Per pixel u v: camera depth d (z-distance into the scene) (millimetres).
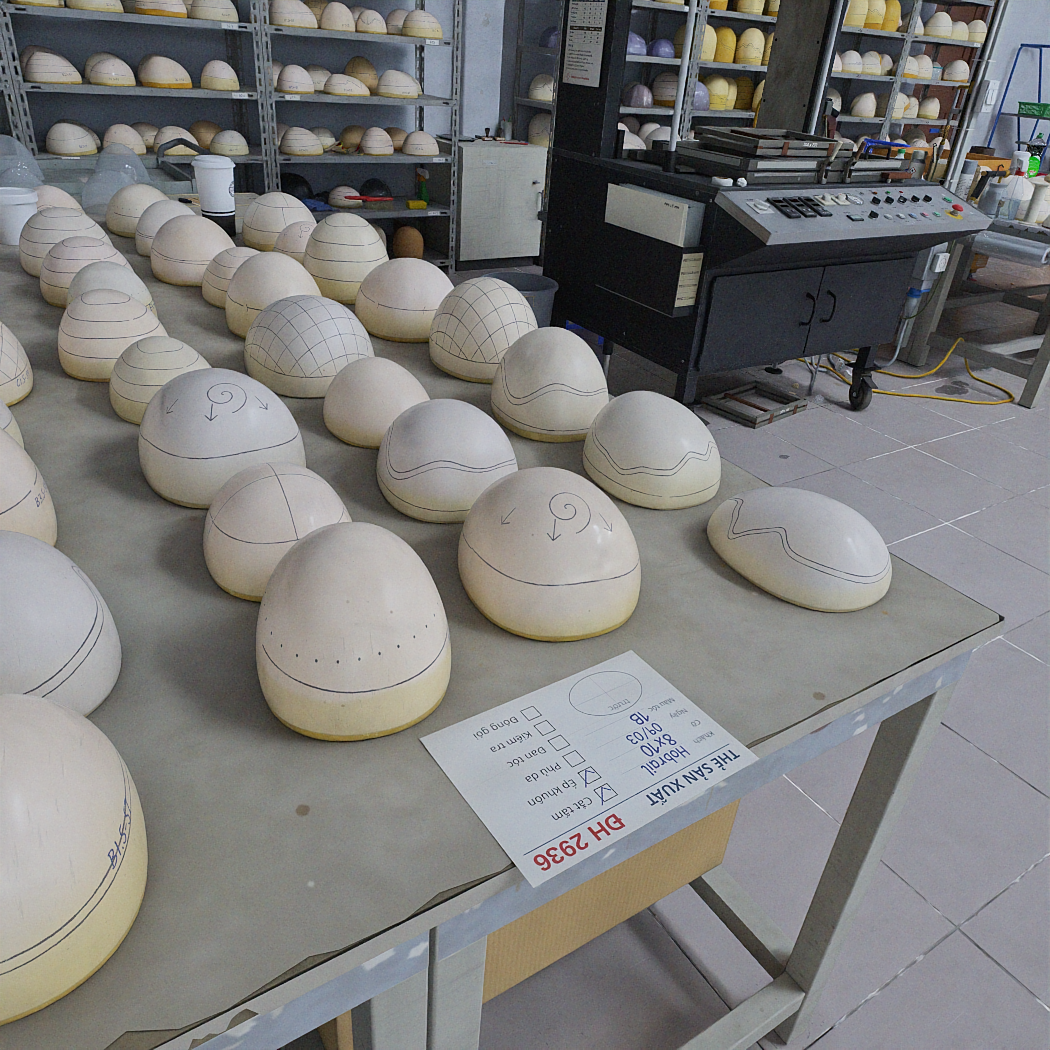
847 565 793
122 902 457
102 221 2019
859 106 6064
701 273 2576
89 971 444
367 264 1545
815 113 3244
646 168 2715
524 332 1254
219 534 748
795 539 809
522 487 749
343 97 4059
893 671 731
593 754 618
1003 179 3663
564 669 700
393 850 533
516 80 4946
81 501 877
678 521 937
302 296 1178
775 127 3452
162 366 1043
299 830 541
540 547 709
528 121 5241
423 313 1385
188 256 1572
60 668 583
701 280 2583
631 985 1235
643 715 658
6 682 561
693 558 870
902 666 738
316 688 585
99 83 3543
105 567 778
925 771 1660
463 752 610
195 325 1399
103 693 622
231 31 4059
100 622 625
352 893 504
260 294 1313
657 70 5579
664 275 2590
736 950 1296
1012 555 2446
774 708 677
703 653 733
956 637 782
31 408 1067
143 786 562
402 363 1314
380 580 596
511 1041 1153
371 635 585
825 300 2917
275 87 4111
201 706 631
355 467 992
